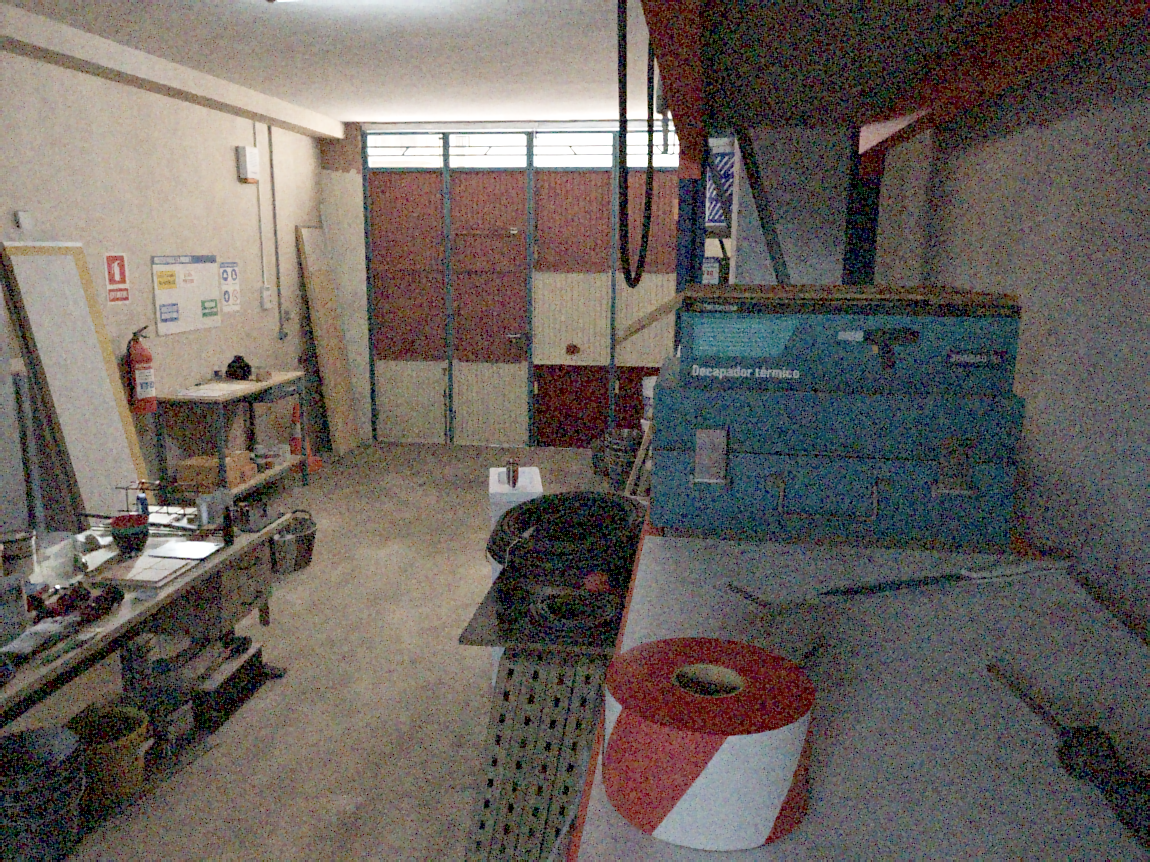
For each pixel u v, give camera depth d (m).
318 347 7.825
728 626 0.798
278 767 3.237
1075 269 1.151
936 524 1.039
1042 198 1.273
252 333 6.988
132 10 4.224
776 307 1.029
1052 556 1.190
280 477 7.245
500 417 8.347
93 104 5.117
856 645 0.762
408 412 8.463
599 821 0.526
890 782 0.568
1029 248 1.316
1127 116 1.026
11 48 4.420
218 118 6.407
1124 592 0.990
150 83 5.326
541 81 5.904
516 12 4.172
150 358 5.439
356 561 5.337
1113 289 1.043
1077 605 0.853
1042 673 0.716
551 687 2.249
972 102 1.299
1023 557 0.984
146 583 3.039
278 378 6.530
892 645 0.763
